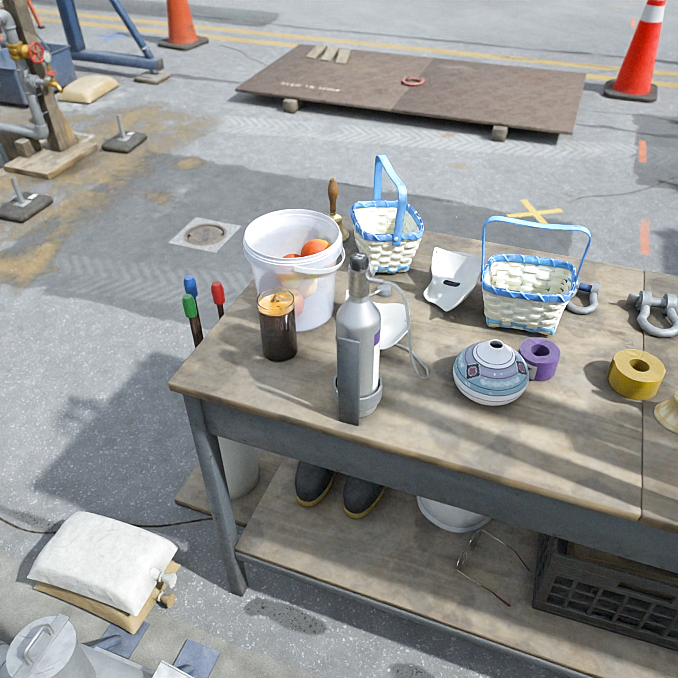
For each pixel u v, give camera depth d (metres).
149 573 1.684
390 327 1.321
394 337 1.290
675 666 1.394
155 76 5.085
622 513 0.999
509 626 1.464
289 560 1.596
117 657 1.425
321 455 1.231
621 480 1.036
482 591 1.530
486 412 1.154
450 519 1.639
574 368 1.243
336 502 1.728
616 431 1.117
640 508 0.996
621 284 1.459
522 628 1.460
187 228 3.341
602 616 1.469
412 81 4.760
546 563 1.412
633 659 1.406
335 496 1.743
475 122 4.194
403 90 4.610
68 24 5.075
